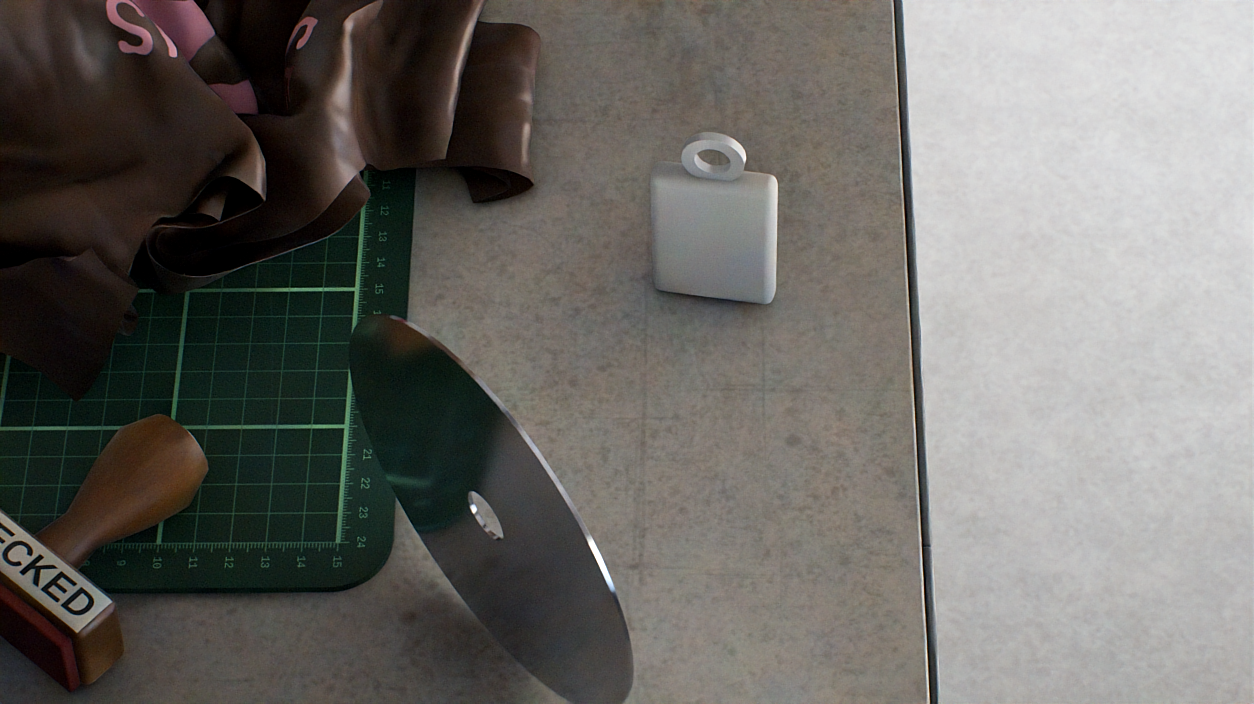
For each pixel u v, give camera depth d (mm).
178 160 973
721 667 915
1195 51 2262
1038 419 2078
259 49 1031
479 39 1046
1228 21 2278
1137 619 1987
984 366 2104
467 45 1015
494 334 987
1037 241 2165
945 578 2008
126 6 967
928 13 2288
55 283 948
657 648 919
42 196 960
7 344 968
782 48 1053
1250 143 2211
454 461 871
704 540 941
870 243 1005
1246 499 2038
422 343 843
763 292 984
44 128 977
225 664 919
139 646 923
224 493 951
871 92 1041
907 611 925
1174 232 2167
